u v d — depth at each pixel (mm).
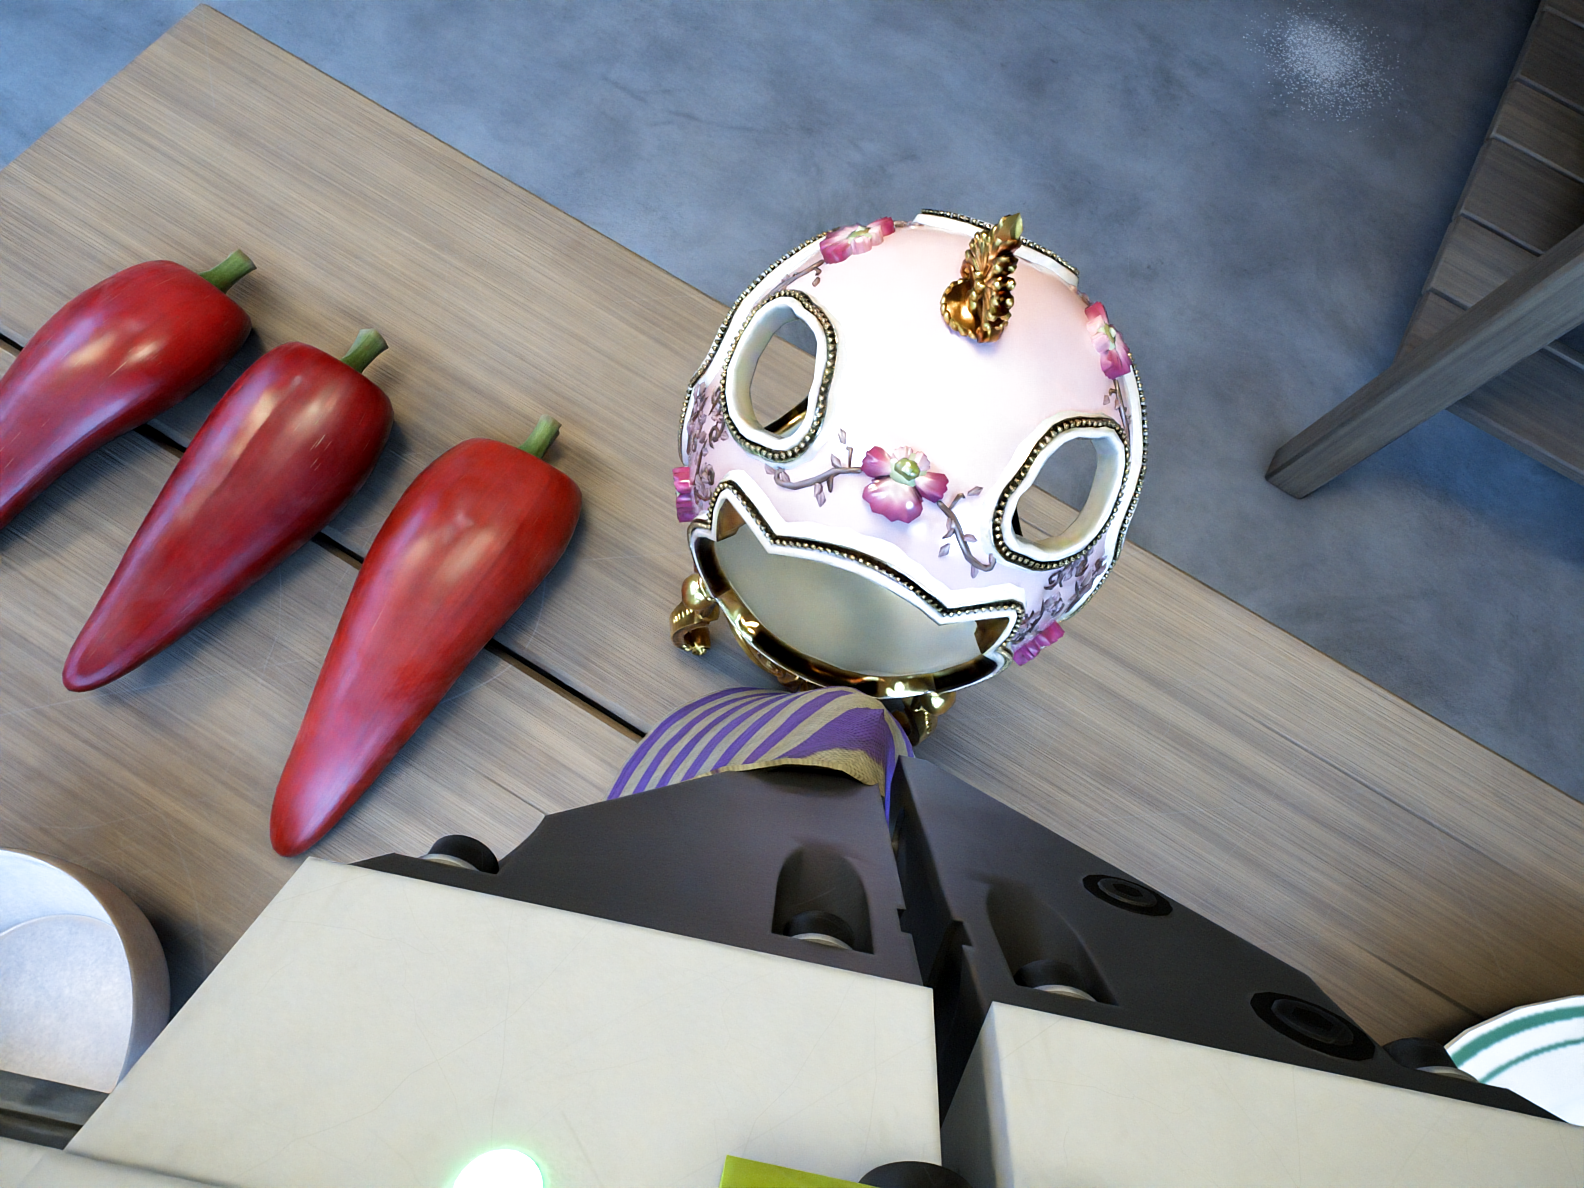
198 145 377
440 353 361
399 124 392
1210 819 338
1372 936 331
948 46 1460
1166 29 1526
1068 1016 62
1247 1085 57
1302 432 1236
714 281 1277
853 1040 55
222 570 302
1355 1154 54
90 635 291
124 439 336
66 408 308
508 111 1326
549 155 1311
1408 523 1283
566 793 316
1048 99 1449
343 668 295
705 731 228
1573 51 1296
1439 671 1218
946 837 94
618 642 334
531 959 56
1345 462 1172
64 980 279
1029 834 101
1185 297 1360
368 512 338
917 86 1427
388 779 311
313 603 326
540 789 315
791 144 1365
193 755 306
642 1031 53
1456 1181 53
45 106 1243
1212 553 1234
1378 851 342
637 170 1320
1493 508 1306
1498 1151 56
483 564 301
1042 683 347
